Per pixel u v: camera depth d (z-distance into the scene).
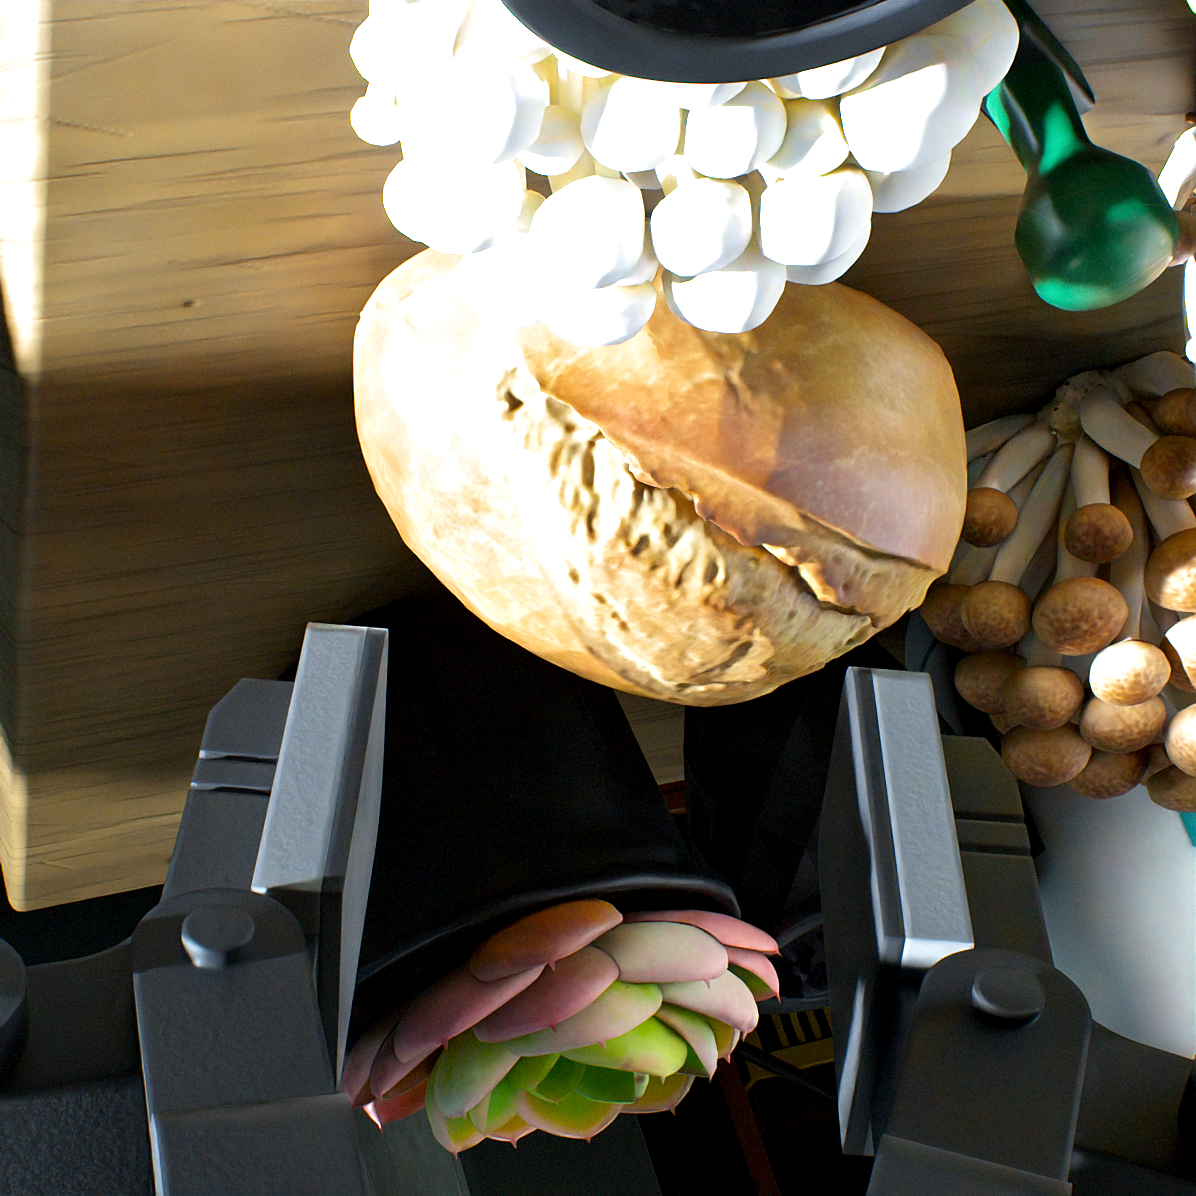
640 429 0.451
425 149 0.377
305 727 0.193
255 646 0.600
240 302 0.476
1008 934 0.185
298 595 0.584
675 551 0.466
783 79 0.346
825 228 0.363
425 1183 2.001
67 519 0.525
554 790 0.574
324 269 0.476
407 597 0.601
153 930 0.170
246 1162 0.146
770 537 0.464
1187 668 0.558
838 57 0.309
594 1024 0.549
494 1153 1.824
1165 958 0.629
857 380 0.472
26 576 0.541
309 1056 0.161
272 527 0.553
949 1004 0.170
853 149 0.356
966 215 0.529
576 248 0.362
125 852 0.680
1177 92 0.513
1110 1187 0.168
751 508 0.460
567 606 0.473
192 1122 0.149
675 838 0.594
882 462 0.475
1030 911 0.187
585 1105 0.609
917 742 0.198
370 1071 0.595
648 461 0.453
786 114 0.354
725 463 0.454
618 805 0.581
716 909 0.605
